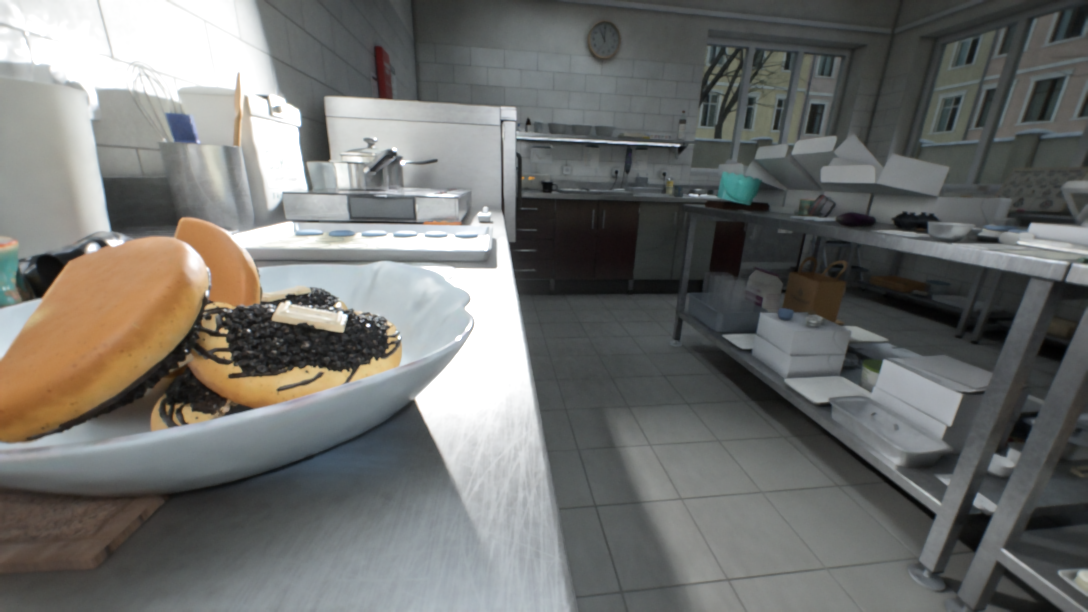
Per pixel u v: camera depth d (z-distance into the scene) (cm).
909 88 400.6
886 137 419.9
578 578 111.2
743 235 383.8
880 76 423.2
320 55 162.8
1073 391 83.6
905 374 138.0
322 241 71.8
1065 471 123.7
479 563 13.8
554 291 381.8
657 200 359.0
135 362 12.2
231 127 85.3
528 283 375.9
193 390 16.9
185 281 13.8
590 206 355.3
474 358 29.2
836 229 137.6
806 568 116.5
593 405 196.6
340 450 19.1
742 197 200.7
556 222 355.4
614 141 380.2
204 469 14.2
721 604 105.7
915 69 395.7
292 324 17.6
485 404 23.4
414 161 137.5
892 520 134.6
